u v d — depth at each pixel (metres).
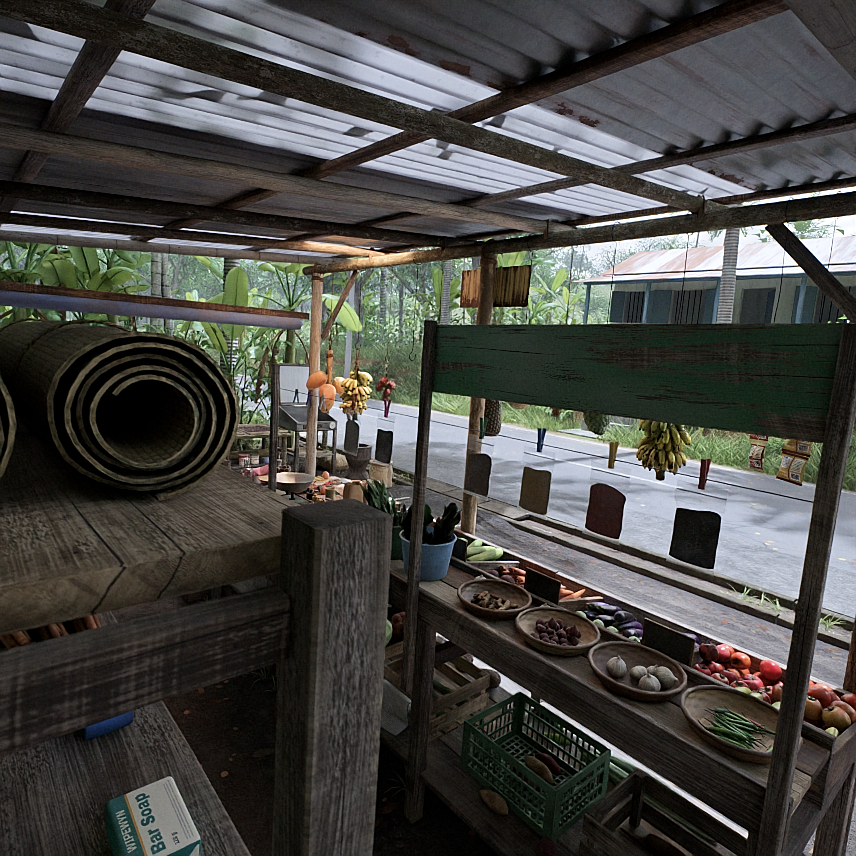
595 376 1.387
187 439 0.384
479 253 2.862
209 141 1.529
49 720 0.241
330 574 0.300
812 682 1.716
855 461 8.567
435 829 2.068
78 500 0.375
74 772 0.576
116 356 0.368
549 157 1.436
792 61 1.035
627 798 1.881
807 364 1.046
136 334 0.360
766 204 1.864
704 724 1.348
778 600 4.263
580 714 1.461
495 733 2.214
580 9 0.865
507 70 1.076
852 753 1.482
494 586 2.009
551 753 2.168
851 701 1.654
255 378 8.188
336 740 0.319
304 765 0.313
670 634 1.614
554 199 2.260
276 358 9.279
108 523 0.335
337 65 1.082
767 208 1.854
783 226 1.882
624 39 0.979
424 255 3.169
